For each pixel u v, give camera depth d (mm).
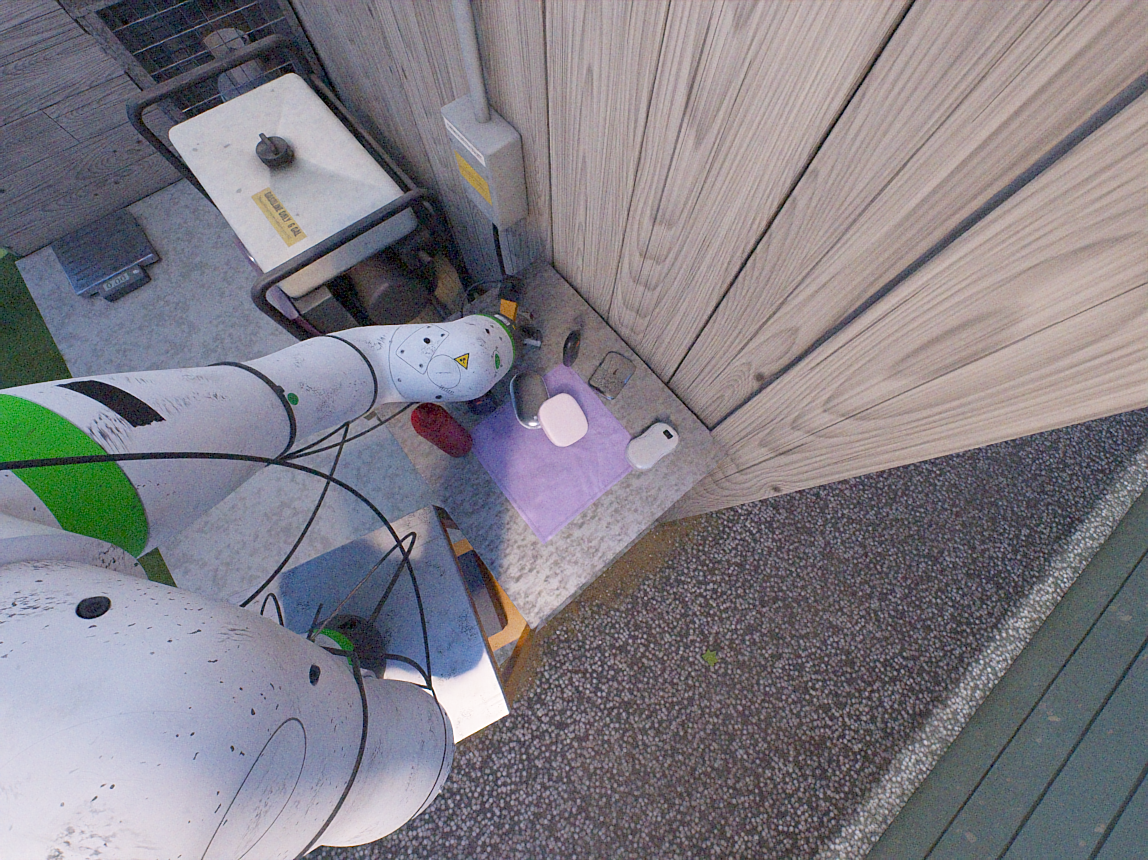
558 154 618
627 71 428
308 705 161
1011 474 1646
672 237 528
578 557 687
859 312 388
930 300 316
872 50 266
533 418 732
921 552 1548
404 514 1562
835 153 321
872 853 1259
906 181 295
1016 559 1545
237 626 146
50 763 99
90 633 125
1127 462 1669
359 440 1648
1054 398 292
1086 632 1351
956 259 286
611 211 601
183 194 2020
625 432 755
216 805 114
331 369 413
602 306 822
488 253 1206
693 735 1357
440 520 730
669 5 355
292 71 1763
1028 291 266
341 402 422
